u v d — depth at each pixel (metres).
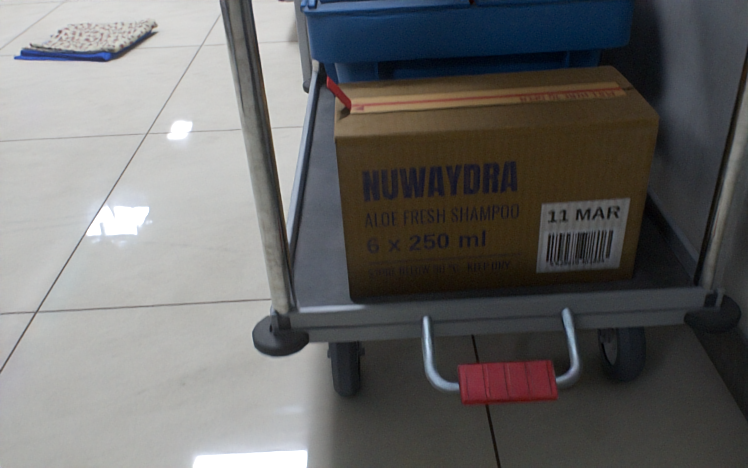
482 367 0.659
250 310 0.972
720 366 0.826
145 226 1.175
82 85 1.763
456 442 0.763
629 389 0.818
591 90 0.700
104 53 1.917
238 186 1.281
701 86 0.855
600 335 0.868
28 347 0.926
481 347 0.888
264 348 0.689
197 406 0.824
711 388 0.814
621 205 0.692
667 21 0.945
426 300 0.730
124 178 1.326
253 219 1.180
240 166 1.350
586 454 0.742
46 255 1.112
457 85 0.733
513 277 0.732
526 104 0.682
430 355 0.674
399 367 0.864
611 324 0.711
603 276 0.737
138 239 1.141
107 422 0.809
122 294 1.017
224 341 0.920
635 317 0.707
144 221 1.189
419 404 0.811
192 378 0.864
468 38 0.762
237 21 0.539
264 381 0.854
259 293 1.004
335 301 0.735
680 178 0.930
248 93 0.569
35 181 1.330
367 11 0.747
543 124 0.641
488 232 0.701
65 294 1.022
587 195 0.683
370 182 0.663
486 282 0.734
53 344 0.929
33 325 0.965
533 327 0.709
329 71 0.857
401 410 0.805
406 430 0.780
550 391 0.646
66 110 1.626
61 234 1.164
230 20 0.539
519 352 0.878
